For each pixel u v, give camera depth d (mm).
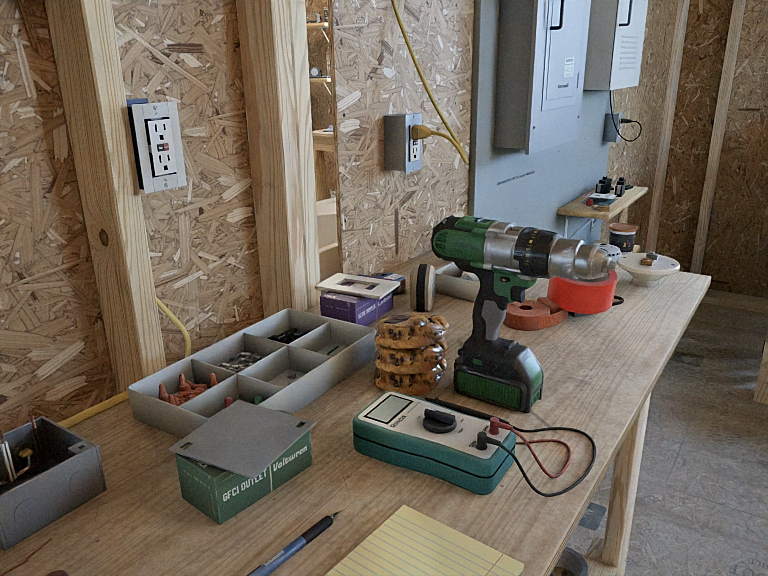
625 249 2352
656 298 1131
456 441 647
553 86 1578
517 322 1005
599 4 1921
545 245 698
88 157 781
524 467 670
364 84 1130
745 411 2383
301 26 988
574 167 2153
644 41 2691
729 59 3039
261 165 1039
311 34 4520
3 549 567
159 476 665
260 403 716
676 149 3413
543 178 1923
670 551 1716
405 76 1234
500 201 1683
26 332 792
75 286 836
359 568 530
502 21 1482
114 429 752
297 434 634
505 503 617
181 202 953
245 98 1015
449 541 558
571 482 646
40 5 737
